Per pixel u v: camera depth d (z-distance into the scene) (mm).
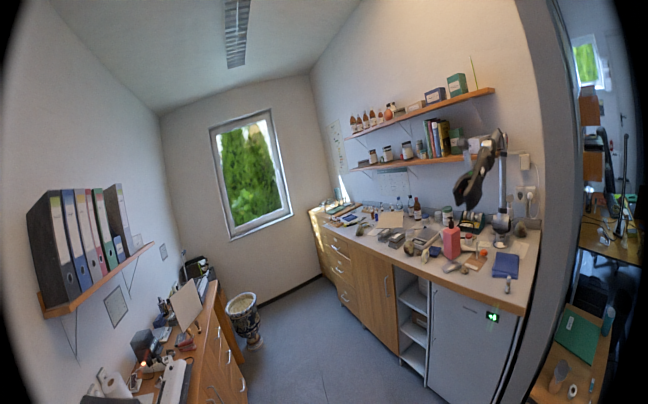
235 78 2315
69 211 295
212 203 2500
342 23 1917
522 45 520
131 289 918
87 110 604
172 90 1788
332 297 2577
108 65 805
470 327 685
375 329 1587
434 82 1188
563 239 239
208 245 2472
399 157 1718
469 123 1011
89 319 402
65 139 391
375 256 1385
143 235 1310
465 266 786
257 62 2176
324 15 1708
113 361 473
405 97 1484
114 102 978
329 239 2165
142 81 1304
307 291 2886
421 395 1001
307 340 1968
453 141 1063
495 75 748
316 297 2683
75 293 250
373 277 1465
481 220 948
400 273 1247
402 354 1306
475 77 869
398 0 1224
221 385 900
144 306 1027
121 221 721
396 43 1399
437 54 1093
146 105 1692
